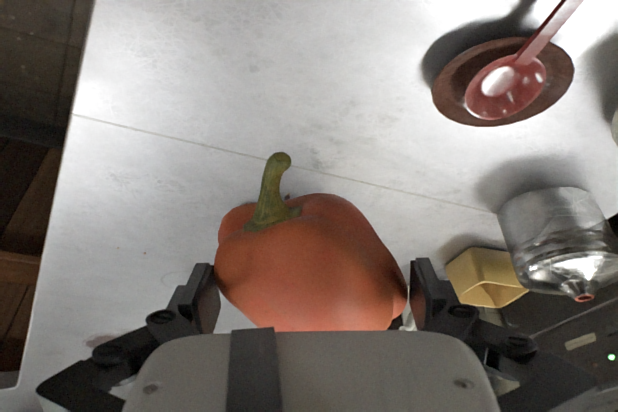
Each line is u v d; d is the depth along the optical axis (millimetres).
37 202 1389
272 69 346
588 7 308
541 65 321
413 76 350
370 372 157
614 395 1503
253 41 328
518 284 503
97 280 590
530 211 438
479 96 348
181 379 159
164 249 534
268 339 176
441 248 531
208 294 231
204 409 145
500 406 163
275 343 173
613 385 1461
